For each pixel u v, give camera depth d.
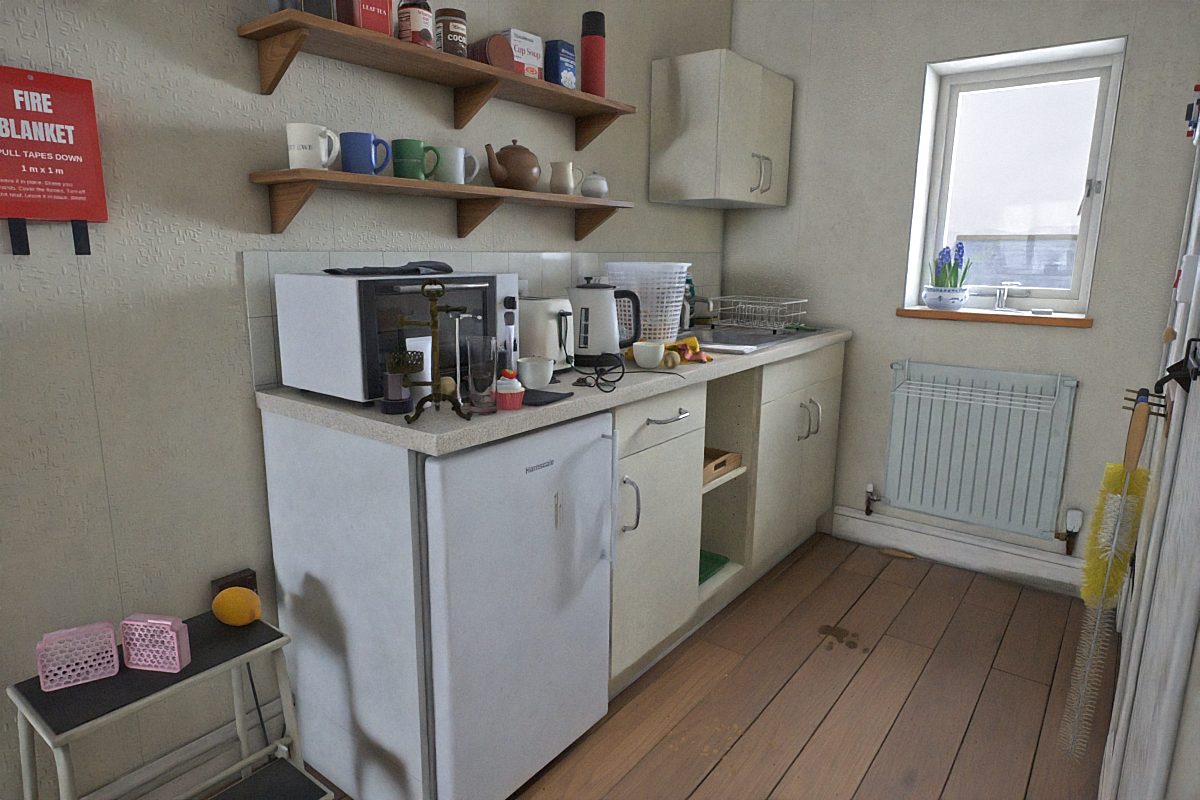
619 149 2.554
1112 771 1.337
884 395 2.919
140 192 1.375
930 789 1.658
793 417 2.616
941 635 2.327
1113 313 2.419
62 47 1.251
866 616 2.443
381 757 1.512
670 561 2.014
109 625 1.261
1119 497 1.441
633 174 2.641
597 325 1.958
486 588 1.421
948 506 2.782
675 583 2.054
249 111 1.518
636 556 1.864
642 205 2.712
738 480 2.447
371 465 1.372
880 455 2.966
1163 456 1.524
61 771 1.130
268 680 1.723
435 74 1.785
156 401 1.446
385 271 1.529
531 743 1.604
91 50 1.285
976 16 2.529
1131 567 2.298
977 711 1.942
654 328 2.384
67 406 1.325
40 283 1.270
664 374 1.863
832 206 2.931
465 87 1.906
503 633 1.479
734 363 2.120
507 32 1.954
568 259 2.399
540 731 1.625
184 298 1.463
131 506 1.434
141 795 1.448
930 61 2.637
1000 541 2.732
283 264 1.614
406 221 1.870
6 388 1.250
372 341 1.399
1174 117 2.250
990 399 2.507
